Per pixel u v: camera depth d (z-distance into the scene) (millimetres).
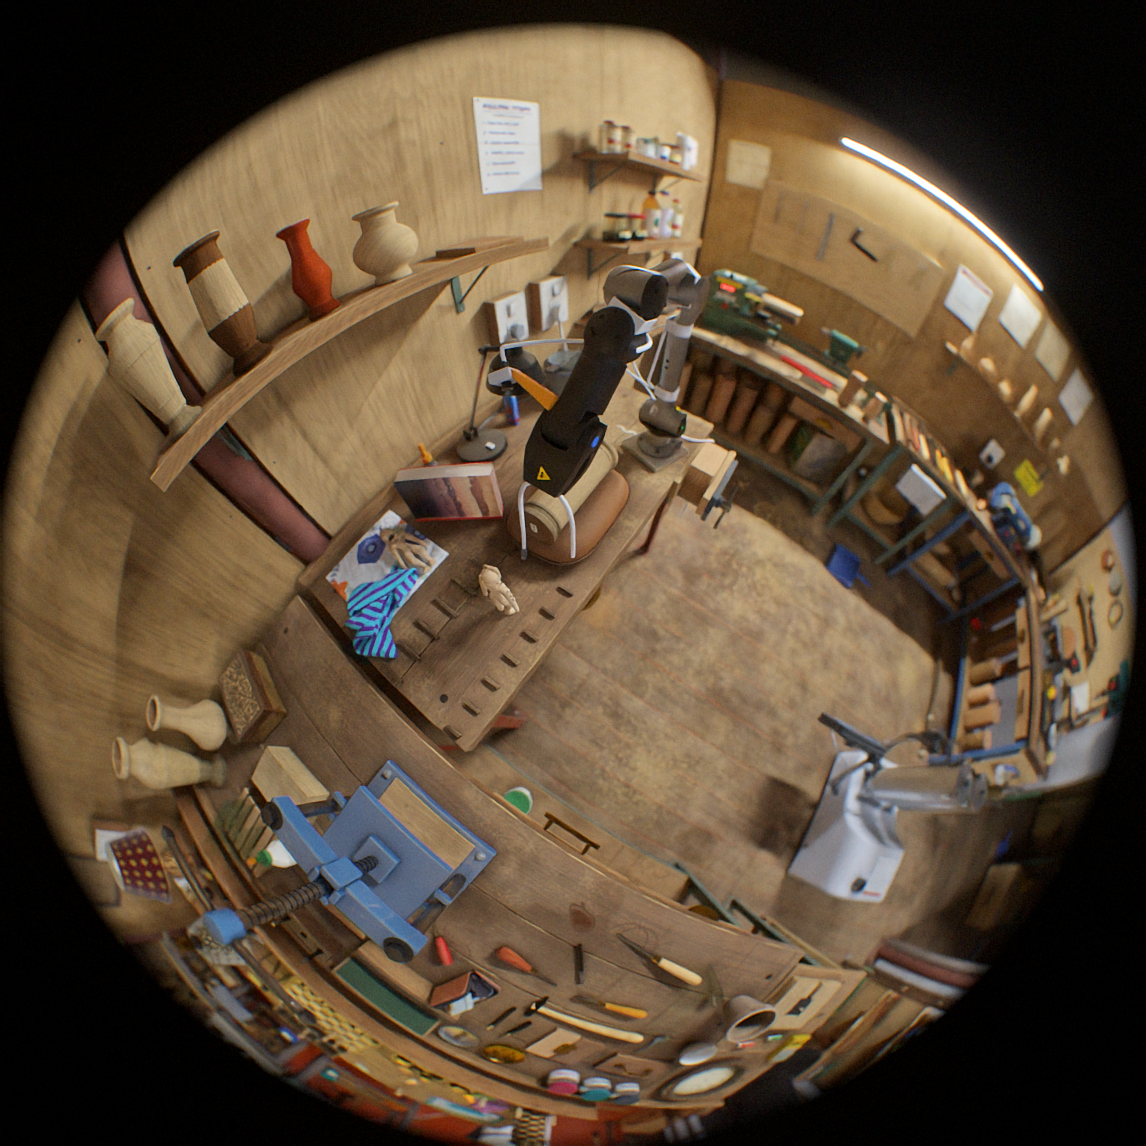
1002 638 939
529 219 525
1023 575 667
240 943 69
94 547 169
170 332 152
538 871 451
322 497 635
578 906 420
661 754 1236
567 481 449
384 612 673
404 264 347
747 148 442
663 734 1270
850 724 1218
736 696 1321
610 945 379
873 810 865
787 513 1734
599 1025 270
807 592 1519
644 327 332
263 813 243
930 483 941
